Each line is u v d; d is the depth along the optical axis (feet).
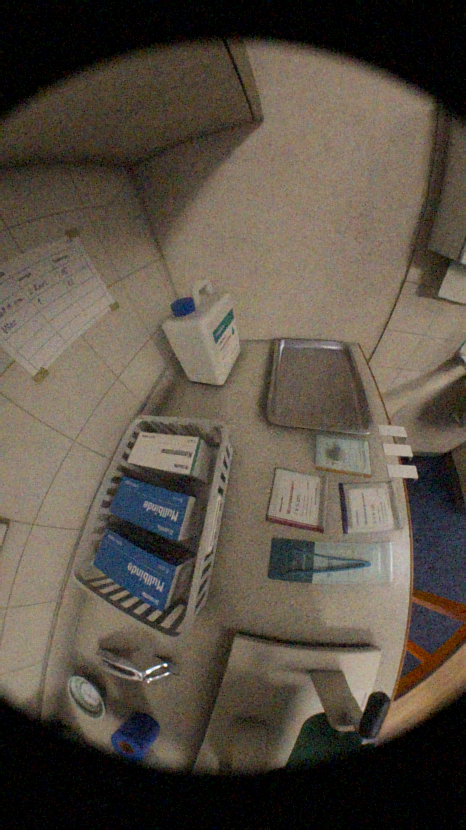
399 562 0.543
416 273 0.849
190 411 1.395
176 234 1.111
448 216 0.390
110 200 0.652
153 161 0.633
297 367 1.472
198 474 0.851
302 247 1.038
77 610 0.561
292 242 1.027
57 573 0.558
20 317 0.461
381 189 0.537
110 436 1.024
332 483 0.881
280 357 1.588
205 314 1.047
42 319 0.556
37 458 0.587
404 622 0.349
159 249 1.207
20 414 0.516
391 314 1.200
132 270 1.007
